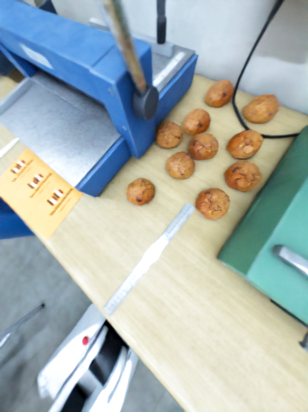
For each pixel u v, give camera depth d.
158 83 0.245
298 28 0.199
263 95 0.259
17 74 0.444
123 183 0.284
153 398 0.831
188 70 0.261
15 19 0.189
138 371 0.876
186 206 0.252
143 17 0.312
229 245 0.208
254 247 0.159
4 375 0.976
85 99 0.261
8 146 0.355
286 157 0.233
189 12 0.258
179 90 0.282
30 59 0.222
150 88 0.145
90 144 0.230
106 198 0.281
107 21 0.084
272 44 0.226
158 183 0.273
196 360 0.193
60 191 0.300
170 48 0.245
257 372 0.181
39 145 0.246
